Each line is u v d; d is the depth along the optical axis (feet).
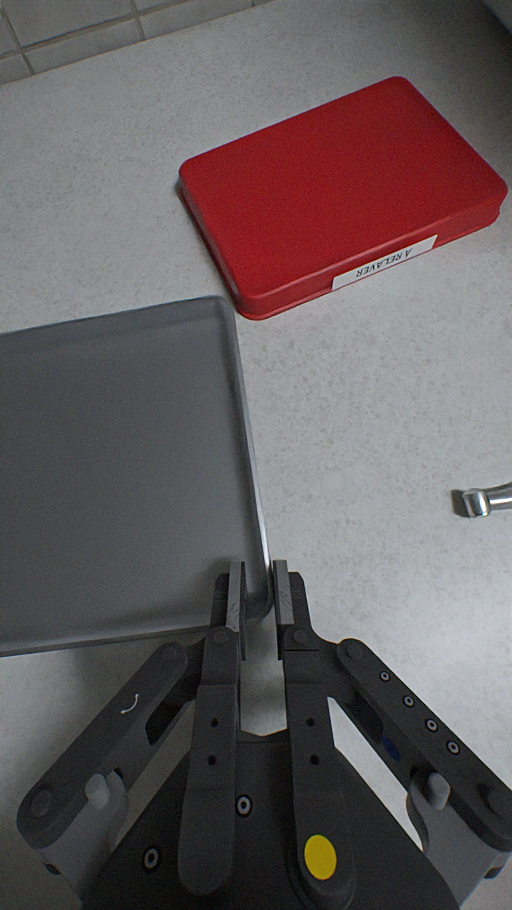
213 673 0.406
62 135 1.025
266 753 0.339
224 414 0.704
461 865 0.284
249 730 0.554
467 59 0.949
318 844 0.263
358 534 0.623
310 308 0.769
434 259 0.774
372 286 0.770
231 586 0.521
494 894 2.606
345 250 0.735
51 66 1.126
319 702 0.358
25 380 0.776
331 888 0.245
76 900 0.514
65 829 0.313
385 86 0.868
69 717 0.584
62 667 0.608
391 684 0.385
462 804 0.302
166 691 0.402
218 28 1.101
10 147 1.032
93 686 0.594
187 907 0.259
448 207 0.741
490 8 0.944
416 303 0.747
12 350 0.794
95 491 0.684
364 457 0.662
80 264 0.872
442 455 0.648
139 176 0.943
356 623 0.583
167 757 0.554
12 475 0.712
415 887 0.261
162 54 1.091
